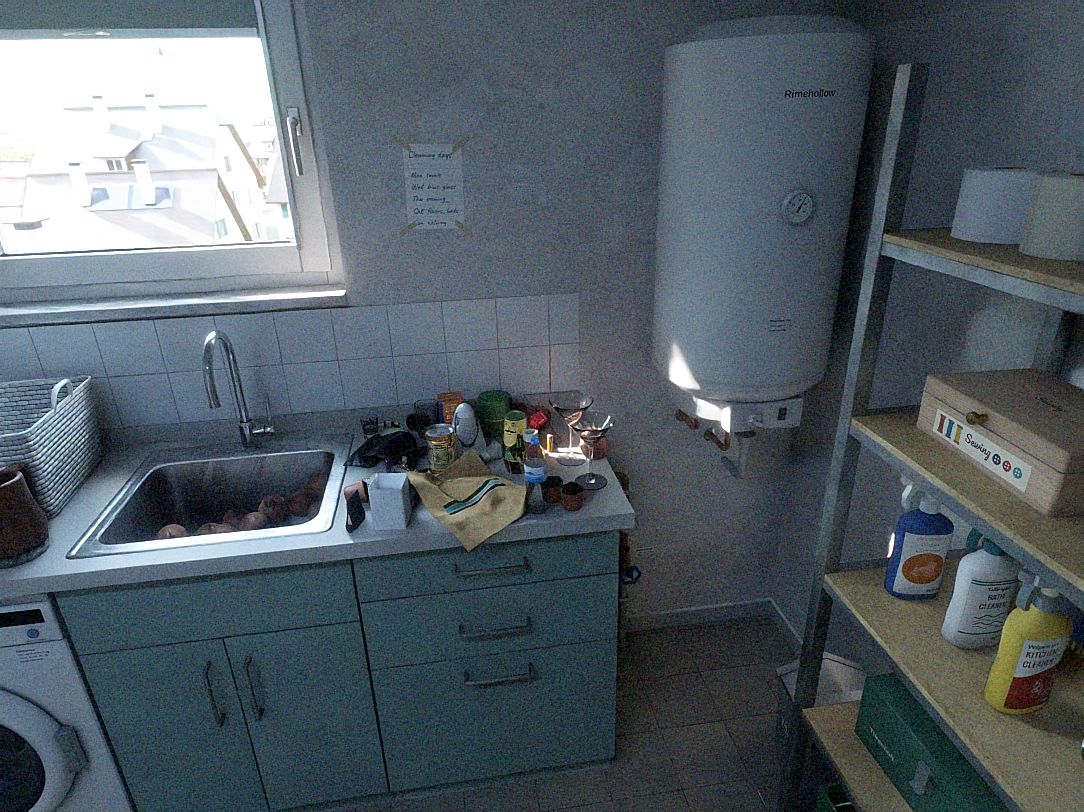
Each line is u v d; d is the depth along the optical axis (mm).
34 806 1572
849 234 1835
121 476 1724
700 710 2124
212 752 1641
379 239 1791
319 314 1837
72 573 1358
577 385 2035
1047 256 866
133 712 1560
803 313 1547
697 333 1607
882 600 1263
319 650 1571
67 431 1606
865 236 1767
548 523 1481
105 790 1637
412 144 1711
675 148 1520
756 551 2400
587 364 2021
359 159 1709
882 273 1103
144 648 1499
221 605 1484
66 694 1514
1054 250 858
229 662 1550
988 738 985
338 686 1621
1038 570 840
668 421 2139
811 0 1722
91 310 1722
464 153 1740
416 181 1747
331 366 1898
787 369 1593
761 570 2438
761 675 2248
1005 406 995
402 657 1616
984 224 968
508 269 1874
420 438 1880
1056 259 861
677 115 1492
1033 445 911
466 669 1660
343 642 1572
